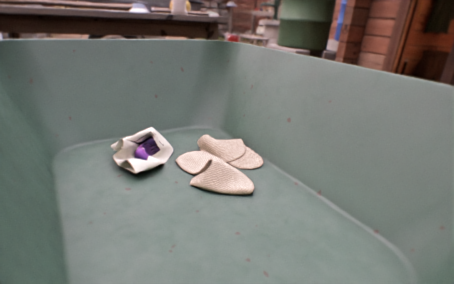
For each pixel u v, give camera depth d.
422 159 0.421
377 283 0.367
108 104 0.719
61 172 0.570
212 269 0.375
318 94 0.588
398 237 0.426
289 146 0.624
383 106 0.480
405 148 0.442
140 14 1.378
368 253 0.416
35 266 0.289
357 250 0.421
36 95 0.629
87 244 0.401
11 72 0.592
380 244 0.434
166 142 0.664
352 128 0.517
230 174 0.557
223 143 0.691
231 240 0.427
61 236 0.407
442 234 0.377
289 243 0.427
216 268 0.377
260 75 0.737
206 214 0.479
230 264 0.385
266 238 0.434
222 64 0.848
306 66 0.625
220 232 0.441
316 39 2.991
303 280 0.367
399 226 0.429
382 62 2.747
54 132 0.644
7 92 0.555
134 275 0.359
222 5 8.966
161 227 0.443
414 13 2.454
